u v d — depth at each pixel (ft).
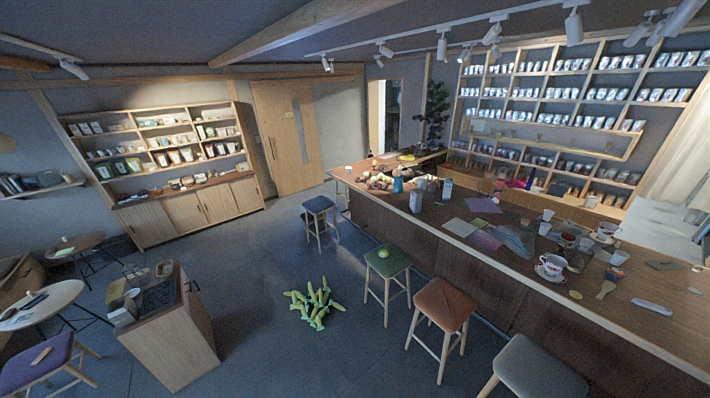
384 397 5.428
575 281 4.406
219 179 11.634
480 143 11.460
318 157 15.551
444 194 7.341
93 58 7.065
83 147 8.957
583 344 4.834
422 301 5.177
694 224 10.482
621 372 4.455
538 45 8.071
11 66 5.839
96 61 7.841
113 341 6.946
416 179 8.667
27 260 8.720
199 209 11.387
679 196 6.966
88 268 9.850
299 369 6.037
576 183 9.010
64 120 8.357
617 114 7.581
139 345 4.777
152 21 3.430
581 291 4.206
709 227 9.255
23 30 3.543
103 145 9.304
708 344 3.330
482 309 6.706
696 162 6.542
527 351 4.158
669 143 6.709
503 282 5.861
